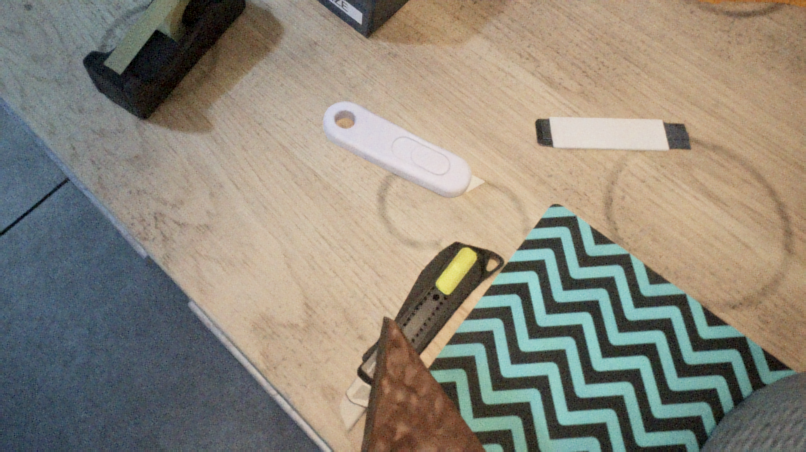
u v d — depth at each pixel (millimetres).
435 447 455
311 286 577
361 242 594
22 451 1299
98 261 1472
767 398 481
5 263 1474
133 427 1315
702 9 705
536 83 667
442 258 572
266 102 663
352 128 628
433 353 549
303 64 683
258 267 586
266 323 563
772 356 541
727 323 554
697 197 608
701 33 691
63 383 1355
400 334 476
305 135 645
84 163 636
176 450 1294
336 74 677
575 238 590
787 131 637
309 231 600
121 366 1369
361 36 698
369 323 562
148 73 656
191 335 1395
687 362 540
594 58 680
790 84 661
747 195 608
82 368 1368
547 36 693
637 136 634
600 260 580
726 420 501
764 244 586
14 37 706
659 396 529
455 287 566
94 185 625
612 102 655
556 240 590
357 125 629
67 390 1349
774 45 683
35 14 719
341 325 561
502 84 667
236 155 637
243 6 708
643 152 630
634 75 669
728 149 630
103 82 631
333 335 558
